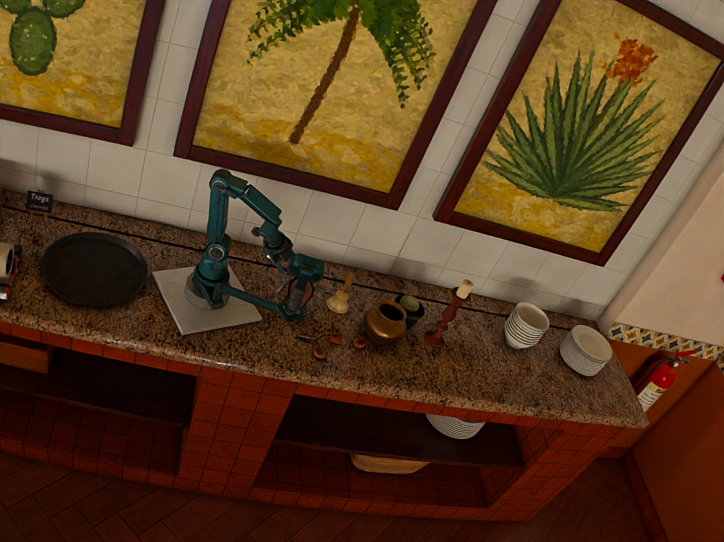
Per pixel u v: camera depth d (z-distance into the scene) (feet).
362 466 8.363
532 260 7.940
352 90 6.147
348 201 7.115
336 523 8.052
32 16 5.197
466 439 8.116
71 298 5.633
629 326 8.492
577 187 7.149
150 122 6.220
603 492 10.156
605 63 6.099
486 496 8.781
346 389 6.197
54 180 6.526
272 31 5.656
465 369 6.931
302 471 8.109
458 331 7.445
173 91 6.024
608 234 7.669
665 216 7.642
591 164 6.946
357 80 6.079
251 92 6.057
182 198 6.879
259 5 5.468
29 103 5.799
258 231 5.678
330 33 5.725
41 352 6.278
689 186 7.344
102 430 7.424
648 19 5.764
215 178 5.392
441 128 6.593
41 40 5.376
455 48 5.913
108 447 7.266
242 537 7.387
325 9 5.559
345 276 7.520
